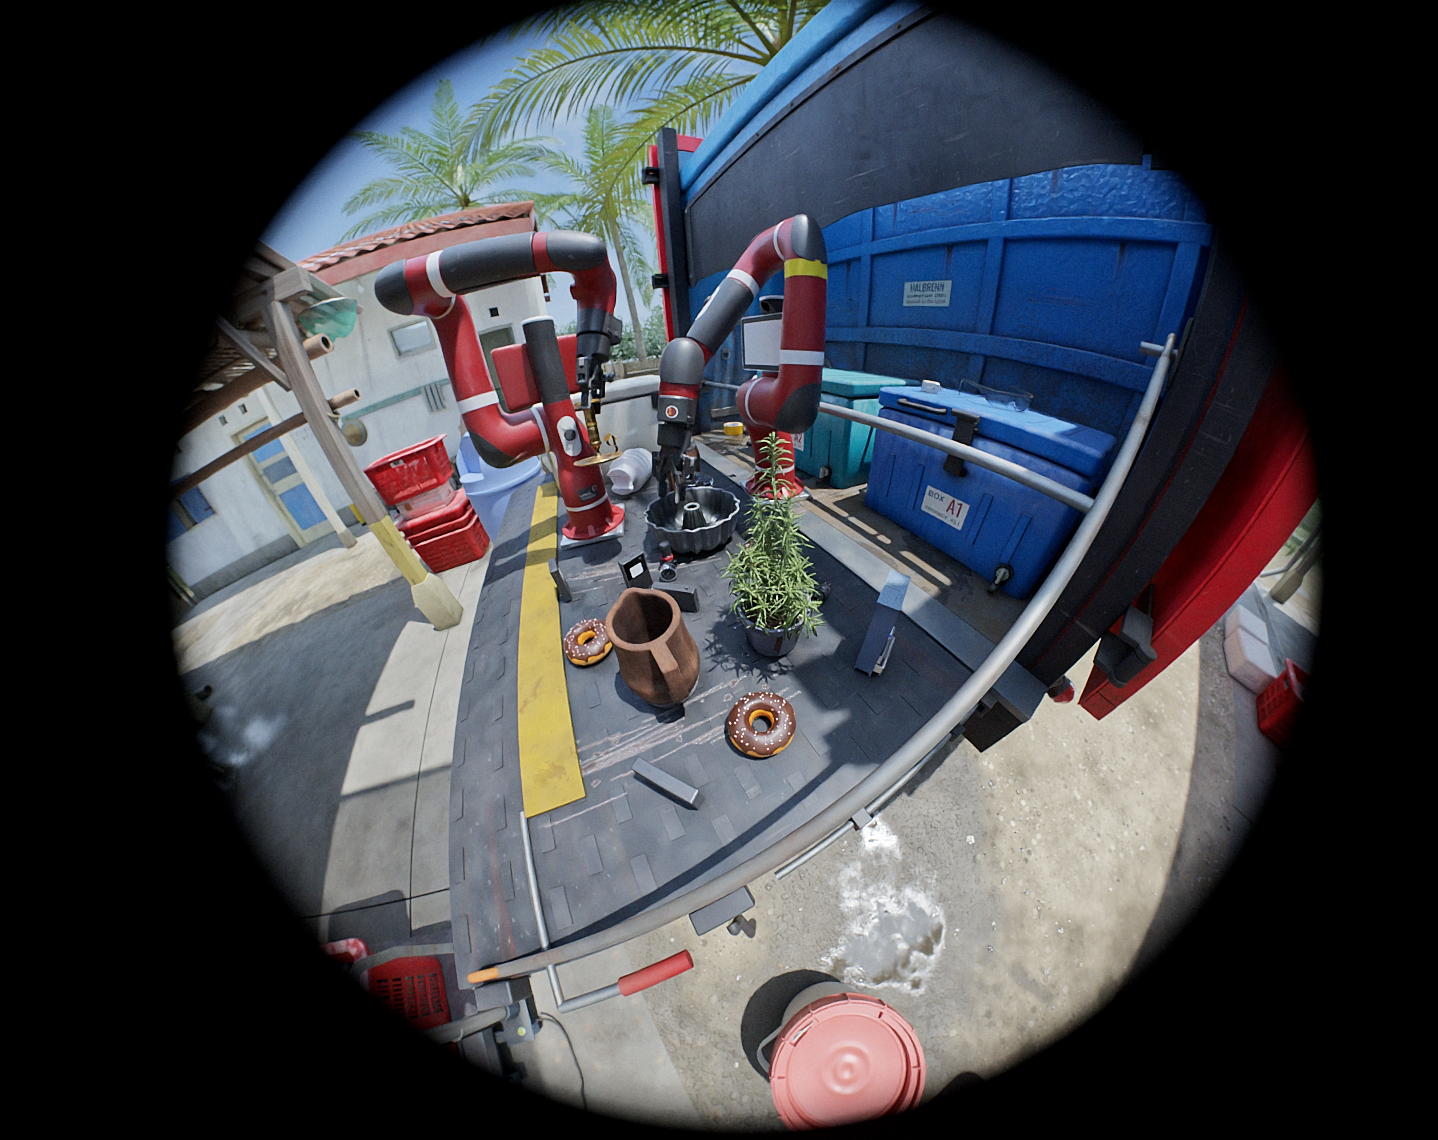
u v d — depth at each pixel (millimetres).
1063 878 510
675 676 364
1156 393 174
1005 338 753
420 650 1364
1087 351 562
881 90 275
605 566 786
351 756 804
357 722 943
